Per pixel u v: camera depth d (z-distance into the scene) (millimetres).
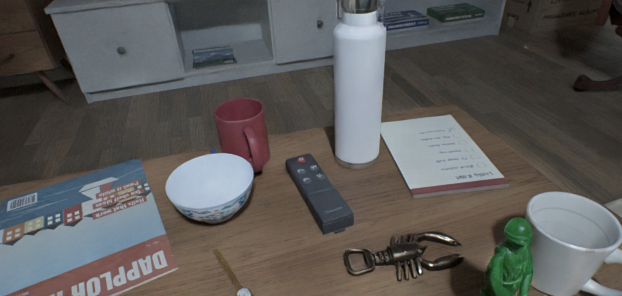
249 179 570
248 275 482
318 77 1989
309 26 1940
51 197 620
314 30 1958
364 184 613
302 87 1903
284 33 1926
